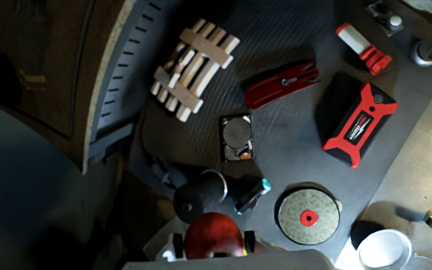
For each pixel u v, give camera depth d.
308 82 0.366
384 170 0.511
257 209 0.449
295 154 0.431
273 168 0.427
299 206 0.475
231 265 0.139
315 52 0.353
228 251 0.168
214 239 0.153
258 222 0.462
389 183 0.529
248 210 0.442
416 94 0.456
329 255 0.559
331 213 0.507
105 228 0.435
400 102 0.454
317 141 0.435
